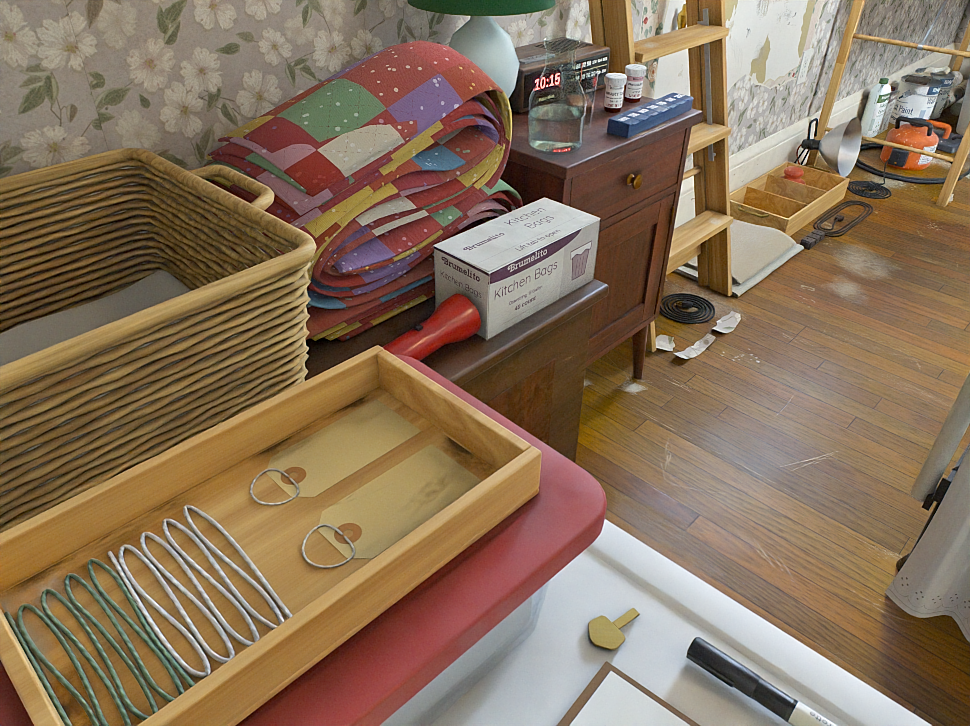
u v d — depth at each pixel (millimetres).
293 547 411
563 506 443
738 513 1435
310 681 350
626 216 1393
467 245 1022
